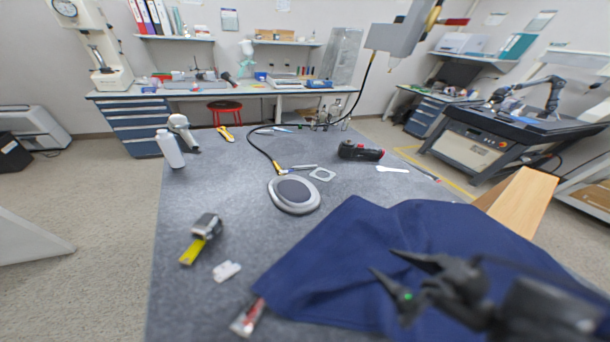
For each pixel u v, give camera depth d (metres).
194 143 0.821
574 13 1.976
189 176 0.714
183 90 1.864
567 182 1.792
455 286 0.260
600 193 1.769
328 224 0.573
